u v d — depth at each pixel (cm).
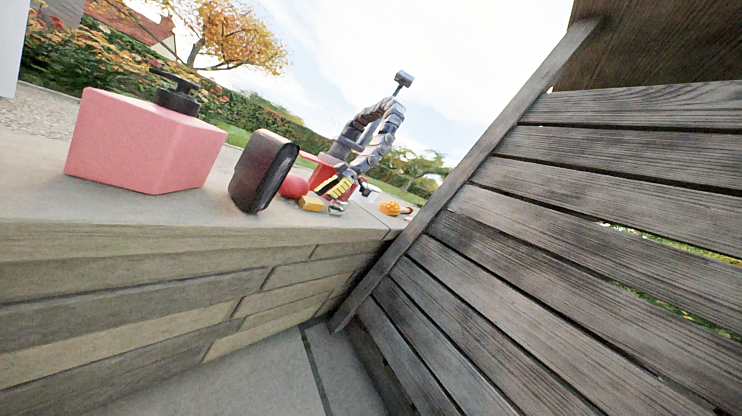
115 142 17.0
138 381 29.8
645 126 27.6
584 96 33.4
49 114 111.4
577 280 27.2
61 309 17.5
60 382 22.0
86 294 18.5
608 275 25.5
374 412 41.7
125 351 25.5
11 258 12.5
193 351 33.4
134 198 18.0
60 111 123.5
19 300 16.1
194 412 31.8
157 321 25.0
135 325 23.5
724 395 18.5
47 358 19.7
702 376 19.4
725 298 19.9
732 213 21.0
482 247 36.8
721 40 29.6
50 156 19.0
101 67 182.9
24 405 21.1
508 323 30.8
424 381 36.3
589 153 30.6
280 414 35.6
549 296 28.6
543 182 33.5
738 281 19.7
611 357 23.4
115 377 26.8
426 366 37.6
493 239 35.9
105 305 19.6
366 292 51.1
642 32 33.6
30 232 12.3
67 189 15.6
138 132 17.1
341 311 55.2
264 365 42.0
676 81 37.7
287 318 47.5
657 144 26.2
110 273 18.5
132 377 28.5
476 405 30.3
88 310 18.9
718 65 32.4
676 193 23.9
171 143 18.0
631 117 28.7
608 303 24.8
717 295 20.2
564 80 51.0
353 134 78.8
